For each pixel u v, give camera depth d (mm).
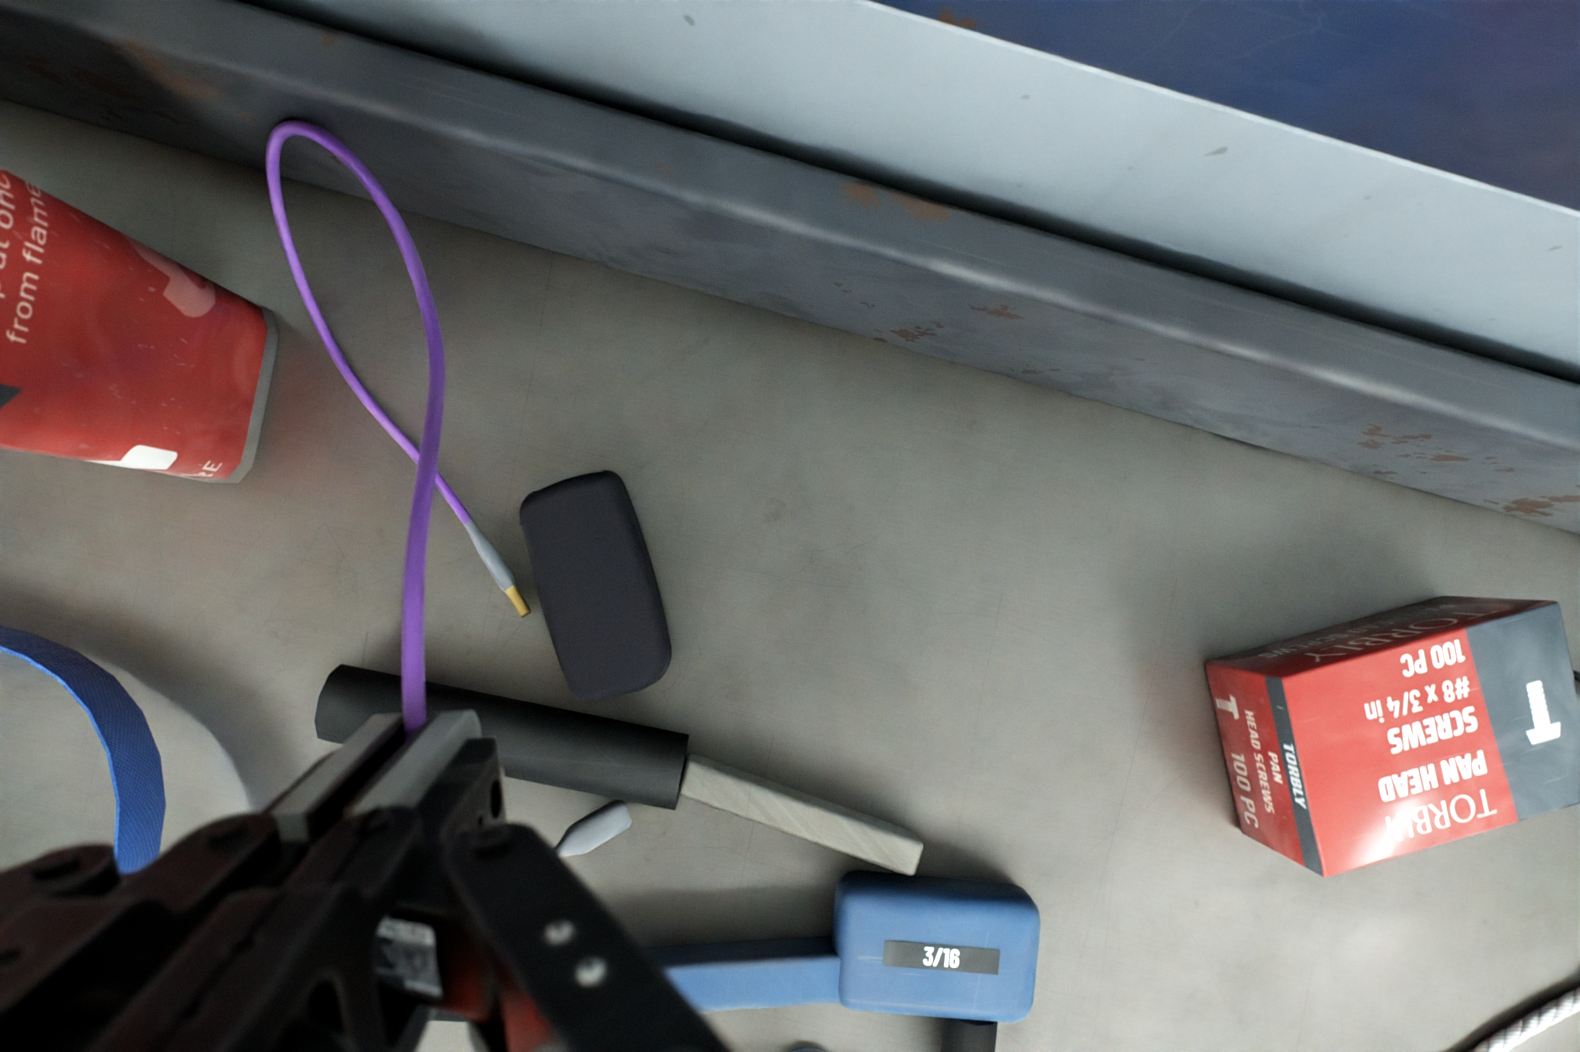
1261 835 305
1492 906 326
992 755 314
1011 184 236
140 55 225
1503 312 236
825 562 310
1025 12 169
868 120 222
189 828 301
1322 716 273
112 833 300
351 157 227
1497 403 239
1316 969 322
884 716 312
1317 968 322
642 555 290
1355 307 255
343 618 302
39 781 298
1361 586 320
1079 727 316
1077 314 236
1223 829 319
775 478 309
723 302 307
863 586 311
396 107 223
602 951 88
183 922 99
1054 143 211
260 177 298
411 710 150
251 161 289
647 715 308
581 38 219
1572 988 328
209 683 301
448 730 146
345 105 225
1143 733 317
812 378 309
